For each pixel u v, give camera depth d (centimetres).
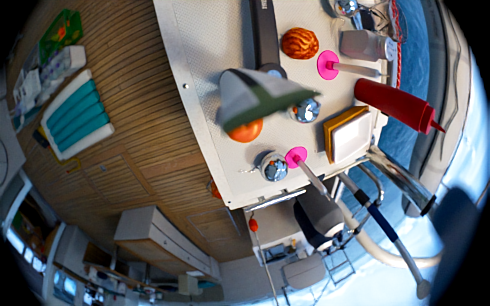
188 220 166.6
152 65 80.7
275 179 27.6
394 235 21.3
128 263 221.5
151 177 125.2
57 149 79.6
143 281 217.3
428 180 52.9
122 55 70.7
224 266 259.9
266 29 14.2
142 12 58.8
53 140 74.0
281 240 106.7
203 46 17.4
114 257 120.5
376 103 20.2
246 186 32.3
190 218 165.0
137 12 57.5
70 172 100.3
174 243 147.7
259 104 7.7
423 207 16.6
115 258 120.9
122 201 133.9
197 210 159.1
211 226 181.0
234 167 29.0
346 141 28.7
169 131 107.4
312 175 24.9
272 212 128.3
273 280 216.8
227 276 239.8
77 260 107.1
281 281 211.2
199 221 170.9
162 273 208.5
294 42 16.6
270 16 13.4
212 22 15.8
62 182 102.3
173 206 149.5
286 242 112.3
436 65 25.8
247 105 7.9
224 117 8.2
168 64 83.2
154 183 129.2
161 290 141.9
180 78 19.2
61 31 32.4
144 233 112.7
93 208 131.9
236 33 17.2
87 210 132.0
